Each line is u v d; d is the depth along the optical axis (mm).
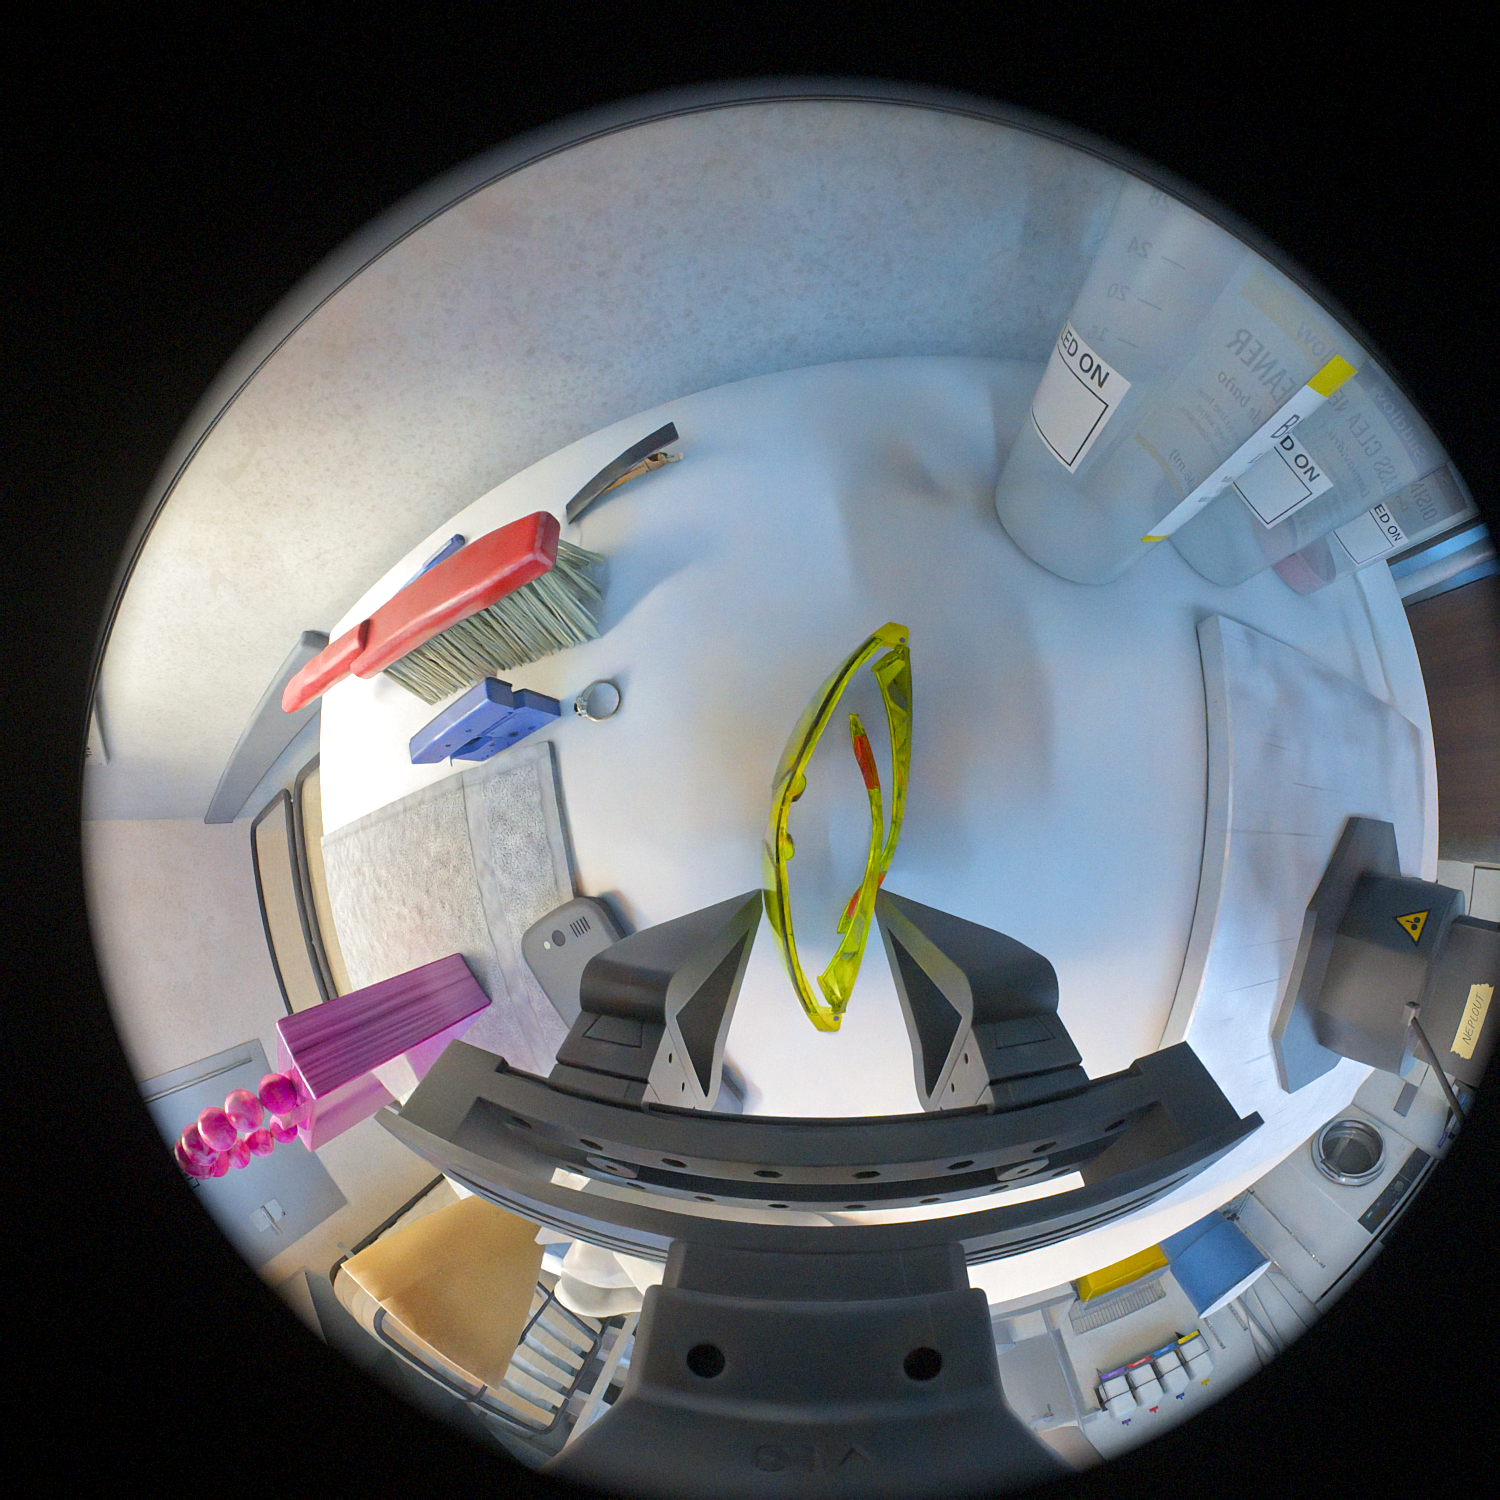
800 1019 162
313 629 203
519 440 167
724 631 165
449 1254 92
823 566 161
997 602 154
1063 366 65
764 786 163
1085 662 150
